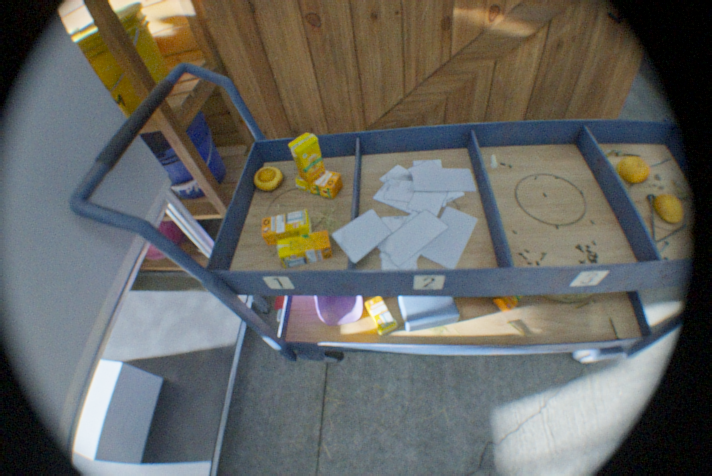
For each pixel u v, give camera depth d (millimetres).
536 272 490
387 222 682
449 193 698
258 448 1006
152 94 575
